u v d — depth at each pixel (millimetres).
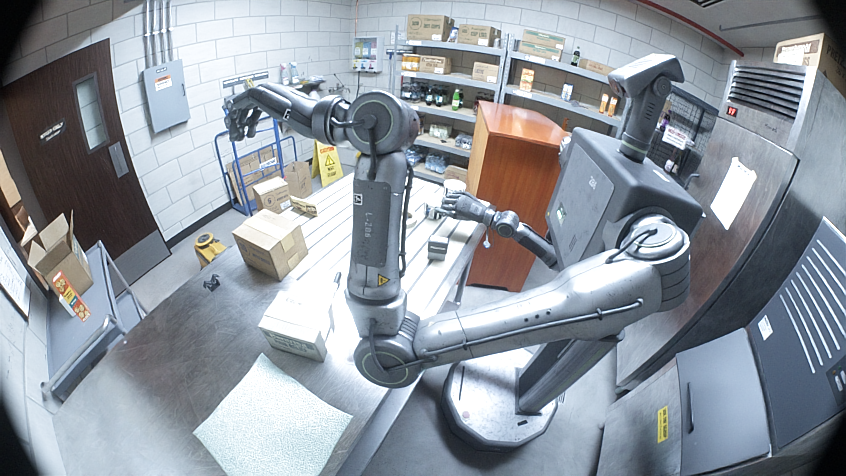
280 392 500
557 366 833
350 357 602
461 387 1159
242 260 806
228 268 768
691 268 932
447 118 3232
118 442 236
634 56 1860
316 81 2783
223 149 2222
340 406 503
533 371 1035
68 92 527
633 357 1189
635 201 345
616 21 1748
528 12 2119
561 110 2568
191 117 1757
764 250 509
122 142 1149
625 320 282
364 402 518
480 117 1850
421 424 1213
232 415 426
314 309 587
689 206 321
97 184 1034
